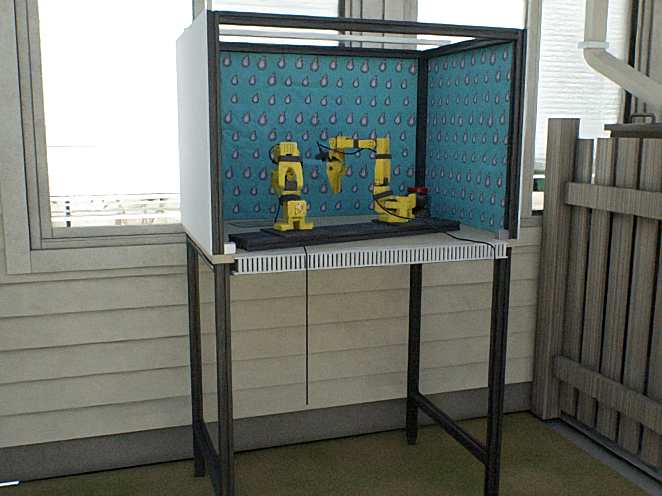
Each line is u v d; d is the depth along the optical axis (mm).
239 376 2610
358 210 2546
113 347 2446
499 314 2066
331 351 2720
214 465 2118
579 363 3113
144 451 2550
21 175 2243
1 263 2281
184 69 2046
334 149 2180
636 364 2518
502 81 2060
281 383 2664
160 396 2522
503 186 2085
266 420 2684
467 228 2239
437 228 2037
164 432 2562
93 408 2461
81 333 2398
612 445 2728
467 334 2894
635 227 2576
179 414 2560
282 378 2664
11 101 2197
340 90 2449
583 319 3076
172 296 2477
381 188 2134
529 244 2907
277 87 2376
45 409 2399
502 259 2037
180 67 2136
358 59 2451
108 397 2464
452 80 2346
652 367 2443
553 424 2994
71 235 2343
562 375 2874
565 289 2894
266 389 2659
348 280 2685
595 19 2769
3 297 2301
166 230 2442
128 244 2401
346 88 2454
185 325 2510
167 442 2572
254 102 2359
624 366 2768
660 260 2384
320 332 2688
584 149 2731
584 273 2791
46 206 2303
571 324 2864
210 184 1719
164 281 2465
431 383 2882
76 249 2336
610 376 2653
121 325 2439
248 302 2578
